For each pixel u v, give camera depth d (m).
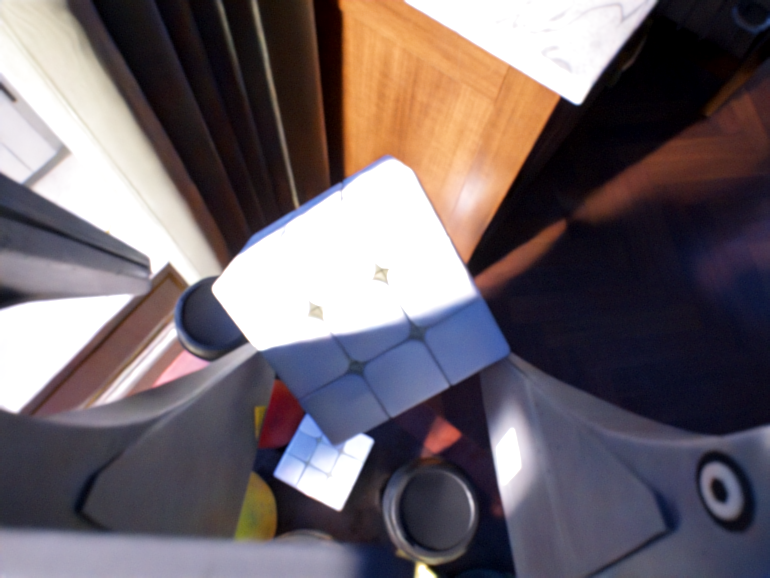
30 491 0.051
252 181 0.887
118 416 0.074
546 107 0.584
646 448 0.064
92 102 0.466
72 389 0.998
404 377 0.127
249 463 0.130
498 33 0.531
